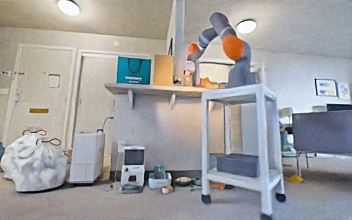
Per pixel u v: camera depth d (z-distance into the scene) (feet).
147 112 5.878
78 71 10.633
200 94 5.748
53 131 9.956
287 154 10.121
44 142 4.719
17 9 8.923
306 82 13.089
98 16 9.417
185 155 5.847
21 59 10.295
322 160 9.386
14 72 9.994
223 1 8.161
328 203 3.828
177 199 3.971
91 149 4.833
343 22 9.537
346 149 5.185
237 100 4.844
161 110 5.960
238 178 3.370
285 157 10.064
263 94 3.244
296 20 9.454
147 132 5.777
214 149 6.027
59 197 3.934
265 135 3.097
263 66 11.568
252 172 3.354
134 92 5.600
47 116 10.030
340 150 5.281
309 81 13.145
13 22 10.057
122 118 5.725
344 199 4.049
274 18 9.324
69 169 4.890
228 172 3.684
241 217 3.180
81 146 4.806
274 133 4.097
